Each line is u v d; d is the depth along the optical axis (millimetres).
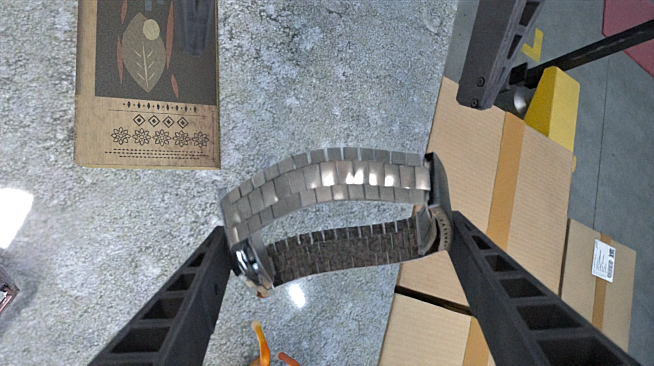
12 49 311
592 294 1148
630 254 1256
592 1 2055
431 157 135
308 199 121
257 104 394
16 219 300
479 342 626
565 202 758
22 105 310
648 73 2220
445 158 640
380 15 473
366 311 419
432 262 605
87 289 315
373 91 456
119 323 321
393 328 563
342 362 401
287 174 128
